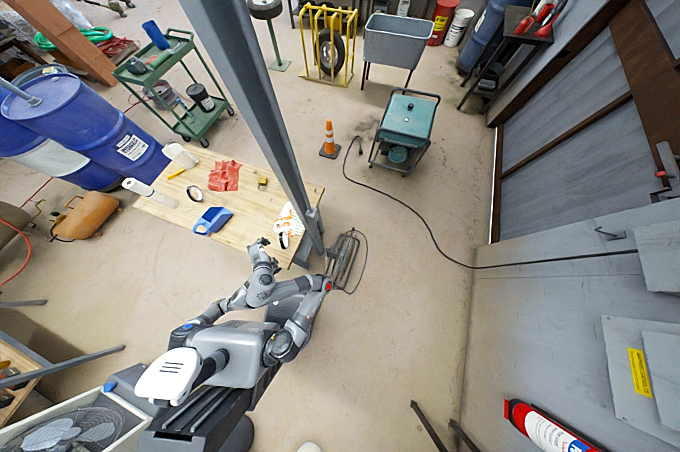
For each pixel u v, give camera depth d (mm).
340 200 2018
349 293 1646
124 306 1670
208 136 2448
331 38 2247
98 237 1939
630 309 741
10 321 1652
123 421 1075
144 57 1745
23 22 3051
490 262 1523
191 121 2281
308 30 3395
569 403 816
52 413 987
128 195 2129
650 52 1058
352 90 2713
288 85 2803
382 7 2897
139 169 1799
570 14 1598
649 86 1011
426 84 2713
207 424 449
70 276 1790
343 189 2070
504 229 1708
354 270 1729
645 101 1005
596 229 856
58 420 983
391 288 1659
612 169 1072
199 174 1149
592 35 1457
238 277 1737
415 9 3012
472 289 1616
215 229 960
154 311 1647
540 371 955
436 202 1973
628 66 1141
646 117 979
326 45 2605
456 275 1684
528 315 1102
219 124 2528
